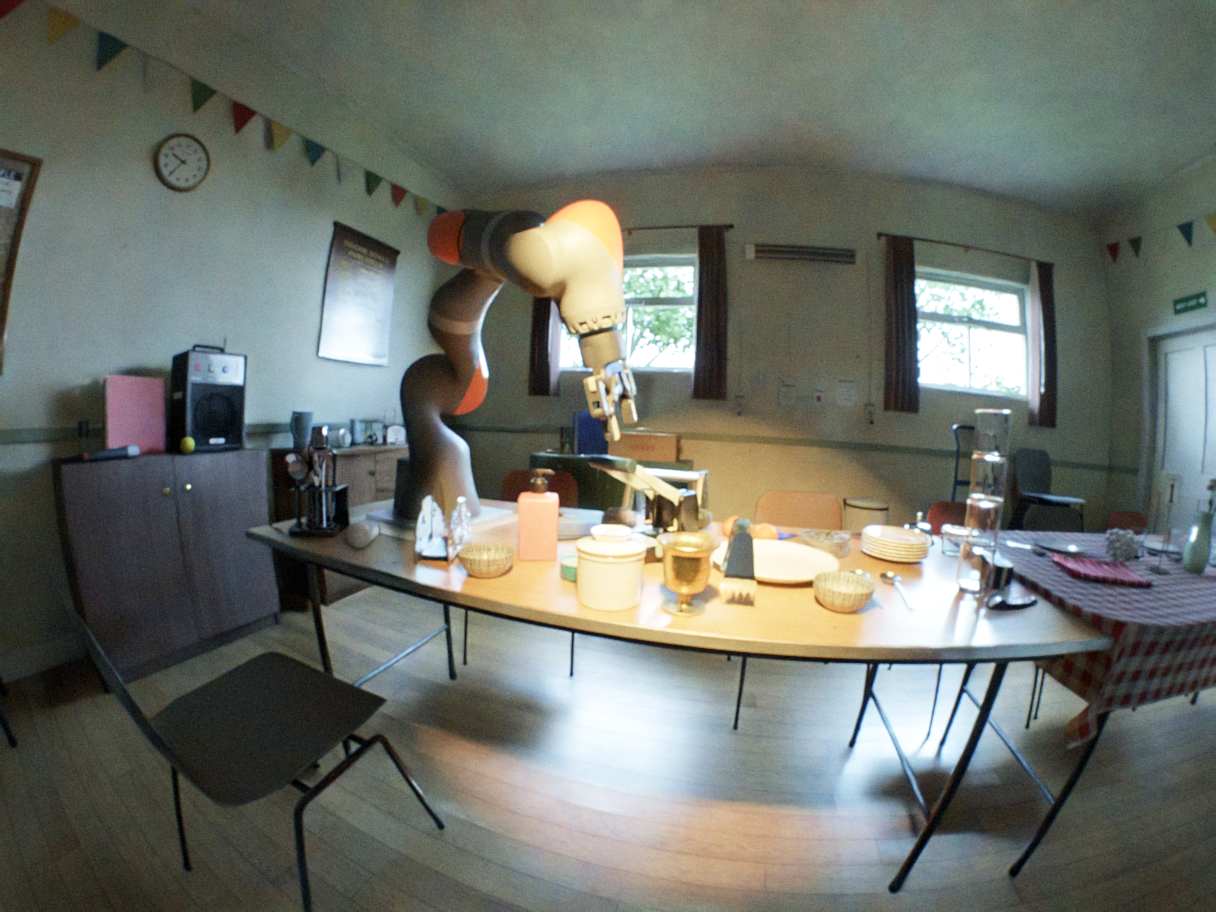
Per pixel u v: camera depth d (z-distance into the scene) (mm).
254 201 1557
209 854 472
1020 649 419
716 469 3153
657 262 3169
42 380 731
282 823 649
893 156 2287
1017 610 525
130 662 869
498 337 3535
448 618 1443
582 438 3019
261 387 1854
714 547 582
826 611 604
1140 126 913
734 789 979
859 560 868
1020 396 2472
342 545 807
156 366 1248
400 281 2829
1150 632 323
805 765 1047
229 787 384
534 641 1848
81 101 513
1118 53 624
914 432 2730
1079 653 446
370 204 2377
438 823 769
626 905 623
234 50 1068
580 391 3380
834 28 1337
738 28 1481
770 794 946
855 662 531
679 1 1348
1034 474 2326
